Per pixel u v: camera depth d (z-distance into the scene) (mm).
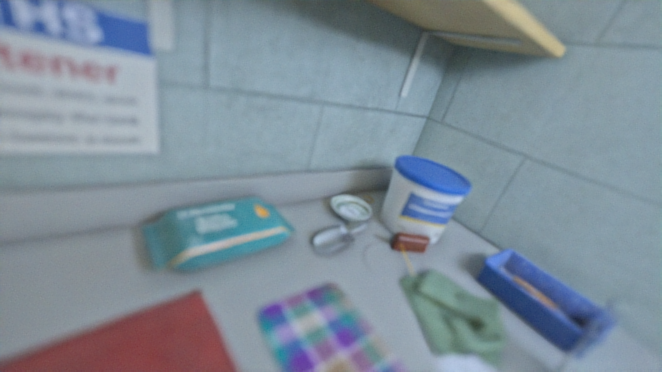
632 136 478
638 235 482
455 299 430
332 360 311
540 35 439
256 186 530
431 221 549
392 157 778
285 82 479
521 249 618
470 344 358
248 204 466
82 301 308
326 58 503
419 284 450
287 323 338
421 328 387
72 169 365
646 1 460
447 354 354
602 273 520
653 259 473
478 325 394
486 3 331
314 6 444
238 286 374
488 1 325
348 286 425
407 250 542
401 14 516
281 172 572
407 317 399
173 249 358
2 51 287
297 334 328
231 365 281
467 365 353
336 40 497
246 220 426
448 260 557
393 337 363
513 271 558
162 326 300
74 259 352
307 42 467
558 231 564
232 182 495
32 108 316
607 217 508
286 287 393
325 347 323
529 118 587
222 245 378
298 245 483
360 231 572
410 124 752
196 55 382
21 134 321
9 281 312
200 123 429
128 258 371
